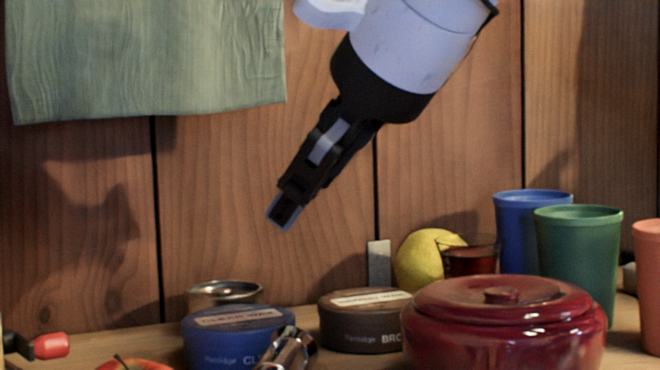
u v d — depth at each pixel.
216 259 1.066
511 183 1.175
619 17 1.201
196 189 1.051
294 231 1.092
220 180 1.058
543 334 0.758
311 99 1.083
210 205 1.058
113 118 1.015
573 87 1.190
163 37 0.928
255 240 1.078
